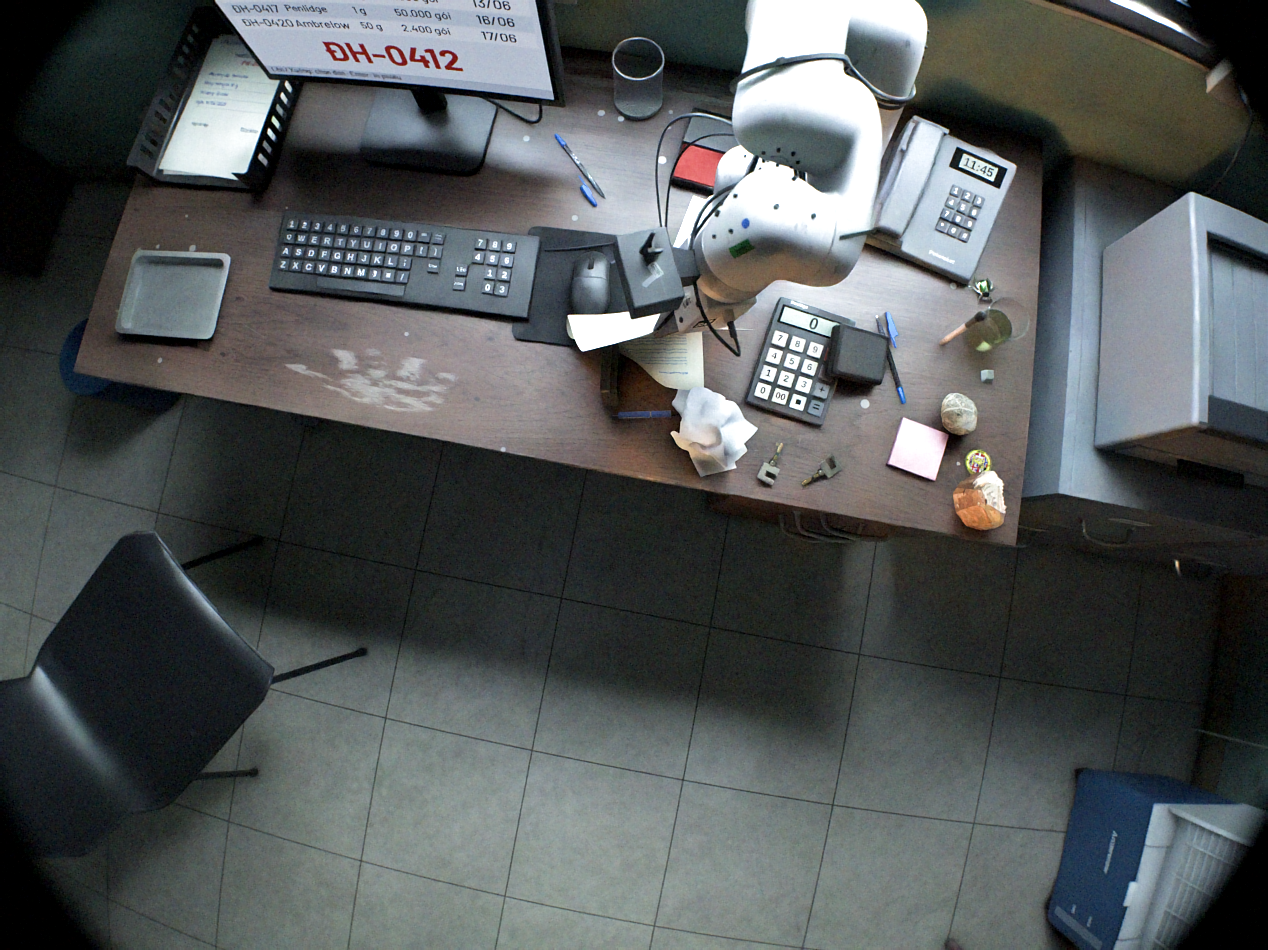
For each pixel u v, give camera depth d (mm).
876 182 492
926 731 1596
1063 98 909
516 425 959
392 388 968
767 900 1550
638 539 1663
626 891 1557
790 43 451
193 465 1699
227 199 1011
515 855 1571
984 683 1608
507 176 1007
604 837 1574
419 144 1003
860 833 1567
